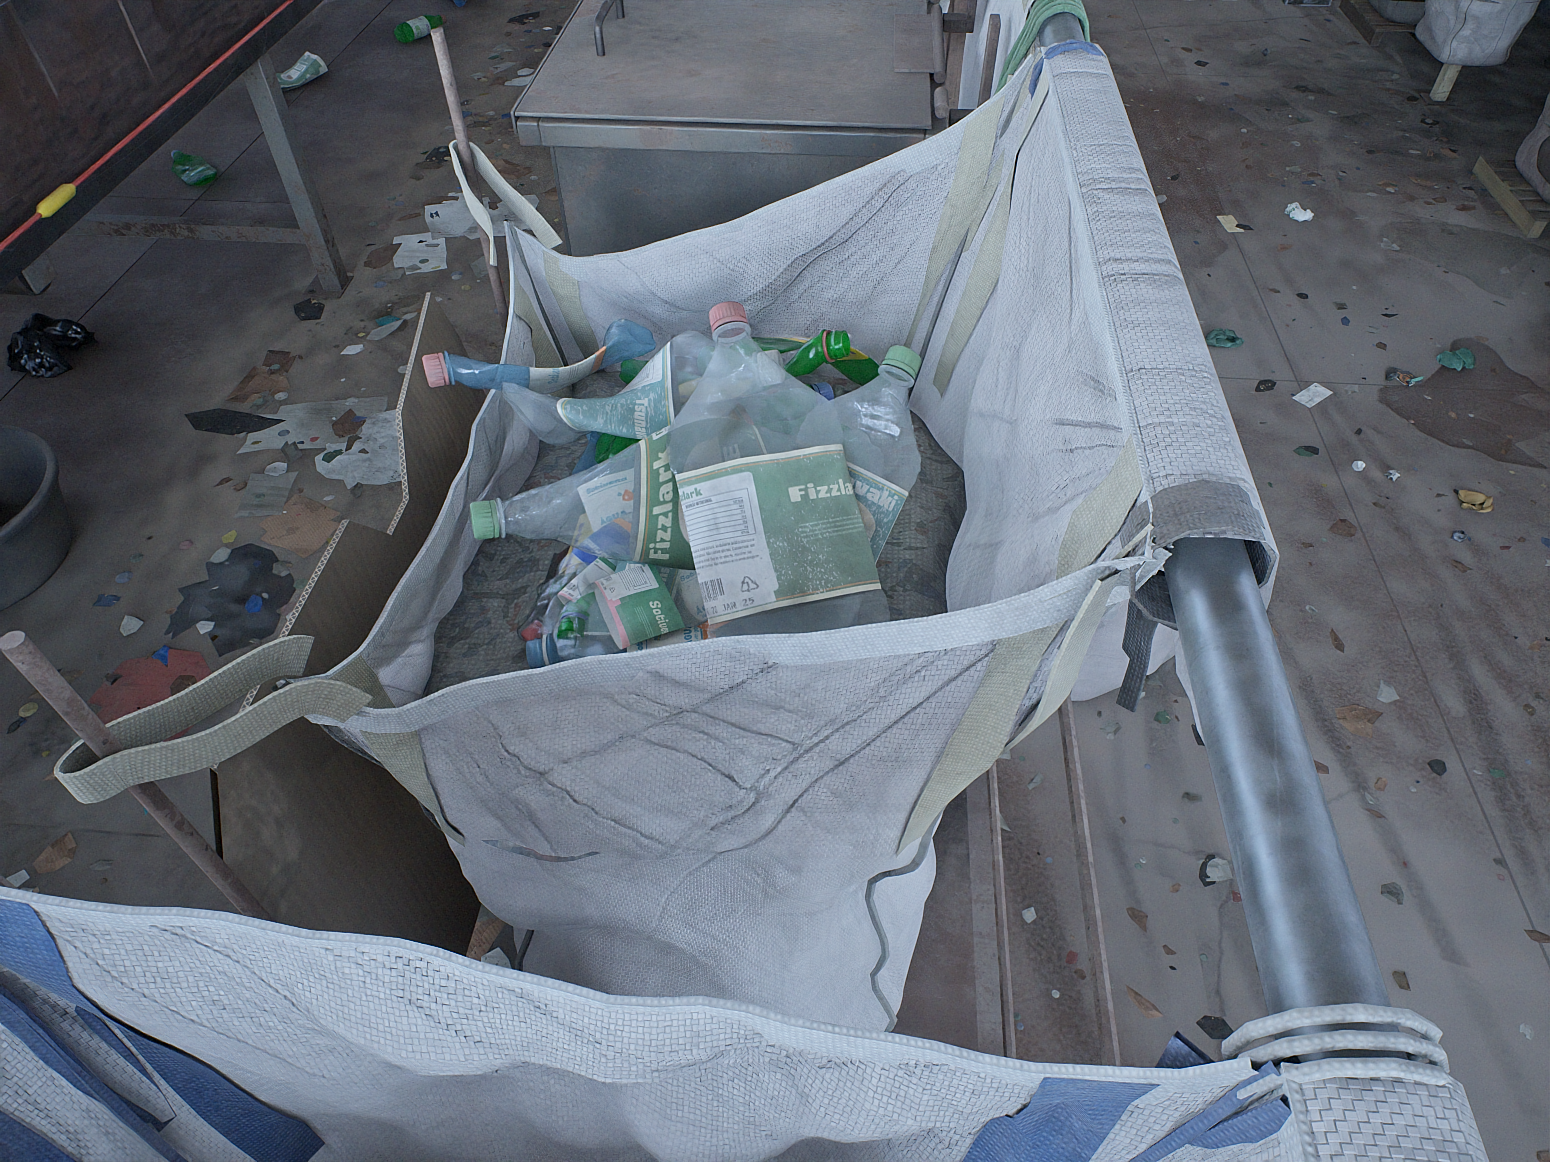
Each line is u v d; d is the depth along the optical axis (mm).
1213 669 475
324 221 2453
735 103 1251
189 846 715
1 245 1473
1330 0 9996
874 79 1298
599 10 1345
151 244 2734
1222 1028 3446
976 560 913
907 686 691
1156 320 637
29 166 1574
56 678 578
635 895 871
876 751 726
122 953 466
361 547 982
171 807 687
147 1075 543
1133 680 588
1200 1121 372
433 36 1047
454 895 1283
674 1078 512
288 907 885
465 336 2430
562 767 762
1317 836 408
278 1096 581
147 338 2434
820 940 962
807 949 962
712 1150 520
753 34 1406
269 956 463
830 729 727
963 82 1665
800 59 1344
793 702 702
